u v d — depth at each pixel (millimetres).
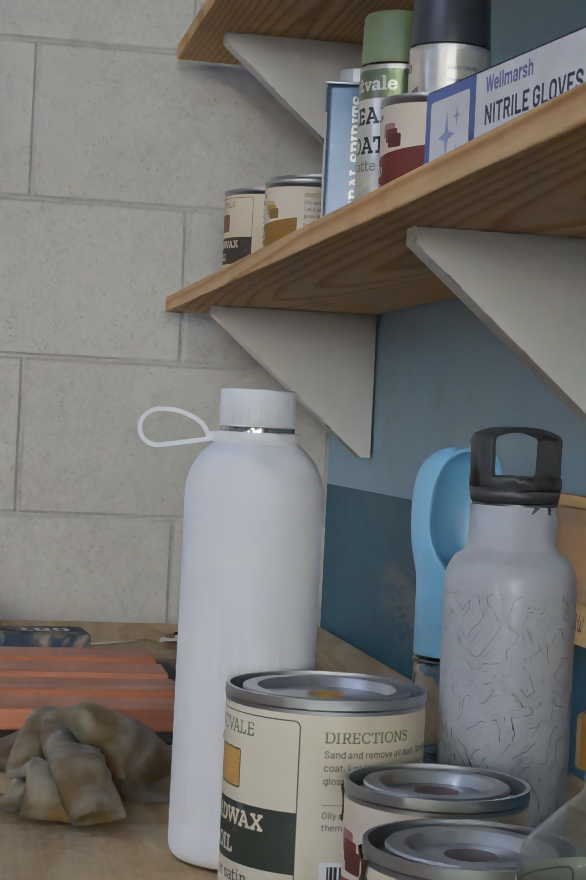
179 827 1032
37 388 2242
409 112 1302
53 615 2250
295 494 1021
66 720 1224
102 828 1118
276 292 1797
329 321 2063
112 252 2258
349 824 807
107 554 2262
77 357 2251
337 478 2258
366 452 2074
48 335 2243
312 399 2060
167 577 2278
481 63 1398
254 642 1014
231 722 928
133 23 2259
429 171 996
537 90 982
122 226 2260
